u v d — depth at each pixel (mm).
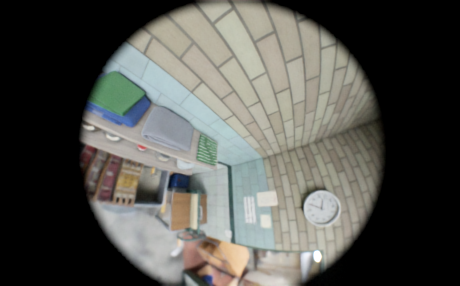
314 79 263
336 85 259
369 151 390
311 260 1257
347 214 372
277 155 934
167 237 1088
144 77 226
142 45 136
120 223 653
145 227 905
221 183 1227
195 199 967
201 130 555
